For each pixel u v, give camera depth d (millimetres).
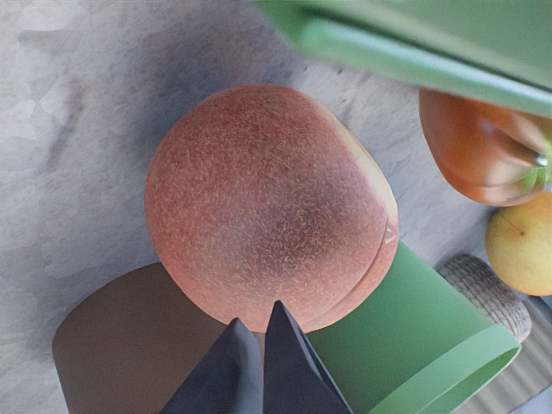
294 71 212
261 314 173
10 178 177
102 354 231
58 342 249
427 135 251
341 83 232
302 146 166
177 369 221
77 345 239
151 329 231
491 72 67
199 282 173
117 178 203
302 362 123
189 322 234
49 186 188
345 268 170
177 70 182
